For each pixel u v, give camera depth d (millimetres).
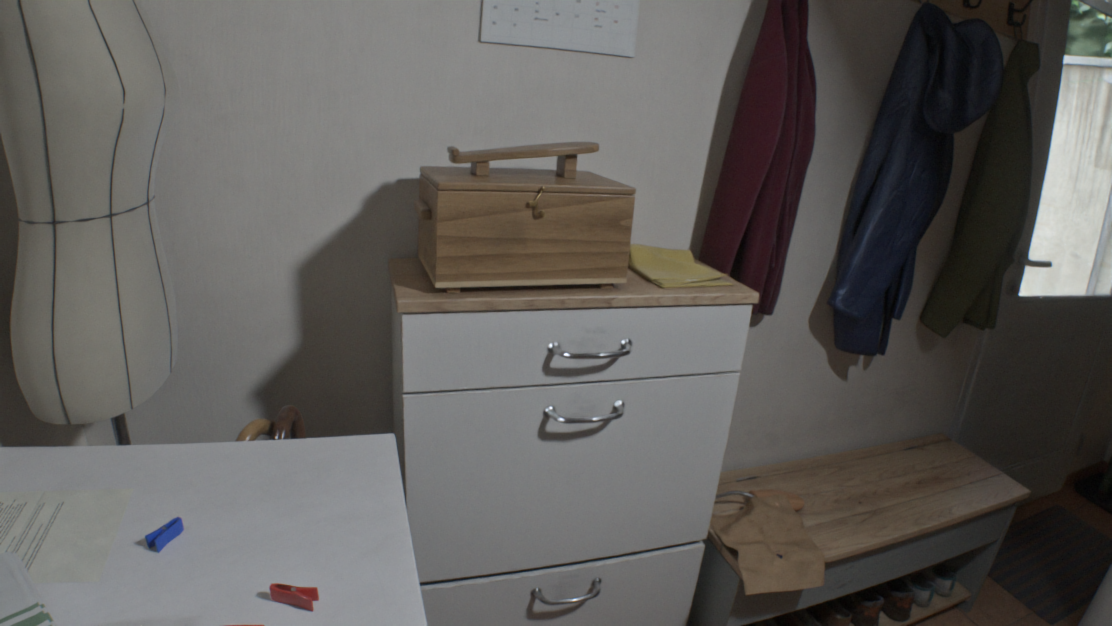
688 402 1177
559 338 1048
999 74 1184
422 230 1082
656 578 1313
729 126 1315
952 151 1390
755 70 1195
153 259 843
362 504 706
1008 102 1441
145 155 779
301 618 530
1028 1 1375
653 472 1207
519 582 1197
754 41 1267
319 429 1248
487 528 1129
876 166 1408
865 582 1432
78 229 702
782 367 1582
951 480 1605
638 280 1151
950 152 1391
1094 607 1356
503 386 1044
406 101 1098
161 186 1004
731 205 1265
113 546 567
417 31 1063
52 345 692
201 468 726
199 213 1042
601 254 1048
